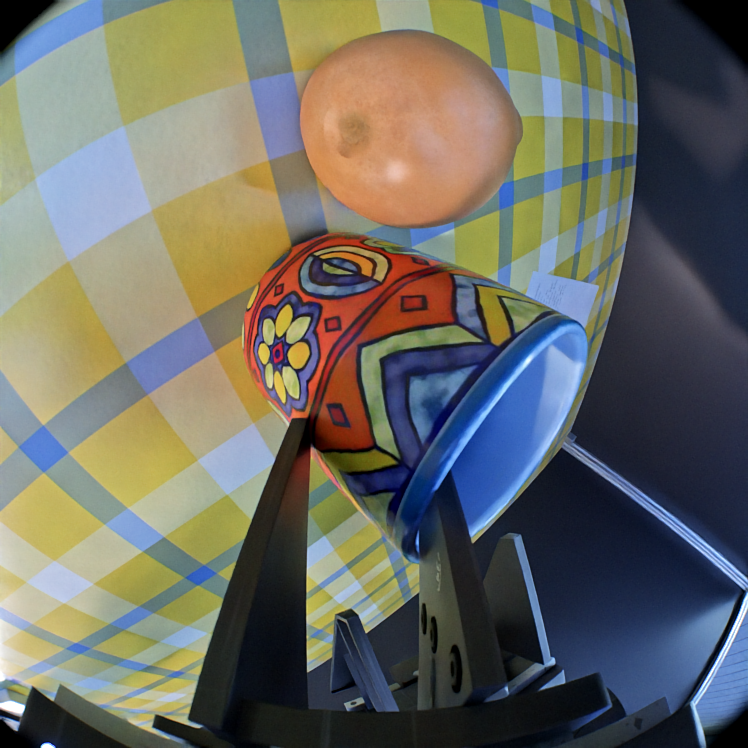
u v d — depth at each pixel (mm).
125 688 197
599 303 421
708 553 437
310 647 397
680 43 129
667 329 409
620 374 526
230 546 194
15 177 52
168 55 62
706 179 240
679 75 171
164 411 129
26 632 106
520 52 134
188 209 98
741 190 201
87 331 94
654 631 393
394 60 62
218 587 206
